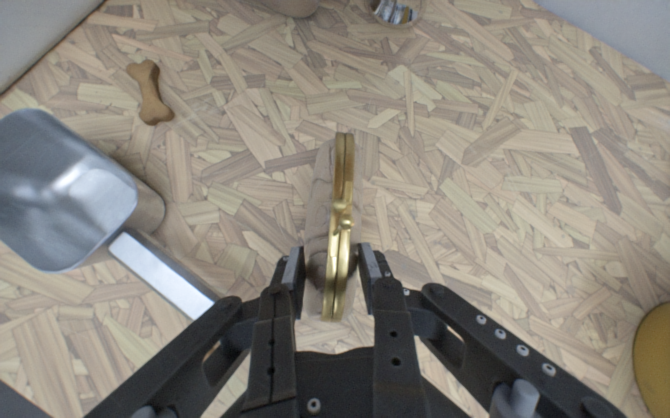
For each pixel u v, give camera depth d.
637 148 0.264
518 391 0.061
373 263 0.120
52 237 0.171
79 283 0.193
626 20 0.269
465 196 0.236
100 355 0.185
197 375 0.078
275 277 0.120
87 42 0.234
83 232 0.193
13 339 0.182
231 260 0.206
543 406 0.060
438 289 0.096
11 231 0.154
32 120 0.169
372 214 0.224
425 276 0.217
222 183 0.218
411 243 0.222
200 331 0.084
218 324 0.086
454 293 0.095
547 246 0.233
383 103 0.248
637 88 0.280
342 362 0.071
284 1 0.233
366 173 0.232
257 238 0.211
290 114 0.237
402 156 0.238
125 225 0.159
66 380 0.180
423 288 0.099
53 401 0.177
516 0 0.290
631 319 0.226
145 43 0.238
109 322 0.189
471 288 0.219
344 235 0.122
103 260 0.167
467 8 0.282
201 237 0.208
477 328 0.079
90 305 0.191
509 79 0.267
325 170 0.143
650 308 0.229
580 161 0.254
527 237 0.233
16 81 0.220
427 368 0.202
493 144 0.249
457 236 0.227
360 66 0.254
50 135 0.182
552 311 0.221
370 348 0.076
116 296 0.193
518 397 0.061
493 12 0.284
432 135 0.245
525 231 0.234
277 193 0.220
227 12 0.253
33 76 0.223
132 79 0.230
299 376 0.068
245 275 0.205
